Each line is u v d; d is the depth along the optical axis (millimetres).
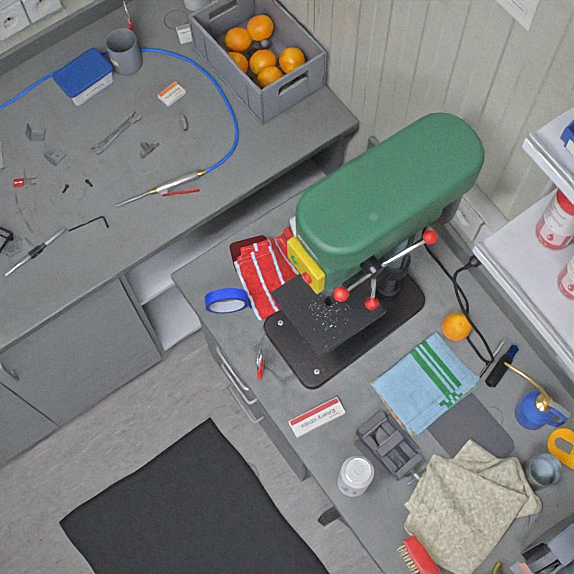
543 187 1433
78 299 1871
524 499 1687
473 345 1860
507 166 1538
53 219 1939
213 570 2489
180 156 1997
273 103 1960
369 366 1852
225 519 2546
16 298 1867
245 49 2064
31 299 1866
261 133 2018
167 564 2496
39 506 2567
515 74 1337
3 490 2586
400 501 1742
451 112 1605
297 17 1979
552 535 1543
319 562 2491
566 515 1723
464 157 1345
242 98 2023
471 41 1393
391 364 1854
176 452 2621
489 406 1815
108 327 2179
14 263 1899
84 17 2115
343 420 1808
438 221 1549
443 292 1915
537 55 1253
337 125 2024
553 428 1794
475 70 1438
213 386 2710
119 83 2079
